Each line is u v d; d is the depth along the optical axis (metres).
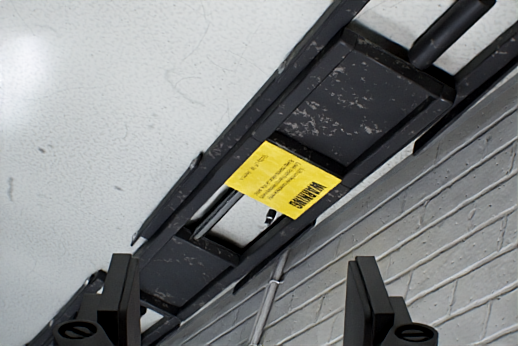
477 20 1.817
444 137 2.191
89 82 2.447
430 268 1.933
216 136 2.477
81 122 2.610
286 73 2.124
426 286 1.910
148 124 2.523
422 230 2.058
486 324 1.628
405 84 2.012
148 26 2.199
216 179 2.468
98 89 2.460
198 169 2.549
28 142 2.780
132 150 2.649
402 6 1.917
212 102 2.364
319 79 2.030
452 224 1.939
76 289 3.544
